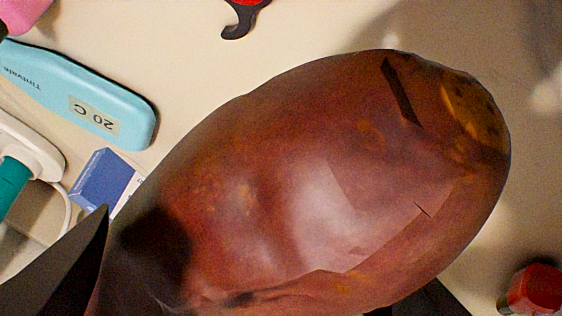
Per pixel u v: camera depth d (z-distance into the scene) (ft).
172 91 1.186
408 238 0.359
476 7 0.762
